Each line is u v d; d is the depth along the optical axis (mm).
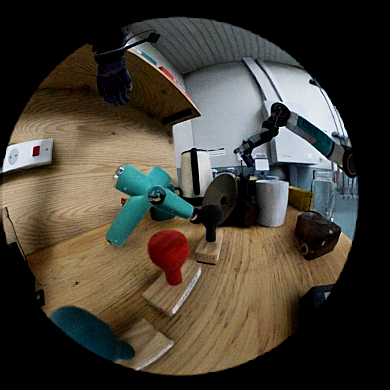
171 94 295
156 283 76
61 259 92
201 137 1171
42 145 81
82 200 214
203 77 886
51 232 124
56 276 53
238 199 213
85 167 217
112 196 300
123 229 154
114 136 285
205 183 389
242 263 105
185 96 314
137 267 119
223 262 116
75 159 187
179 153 940
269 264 86
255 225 190
